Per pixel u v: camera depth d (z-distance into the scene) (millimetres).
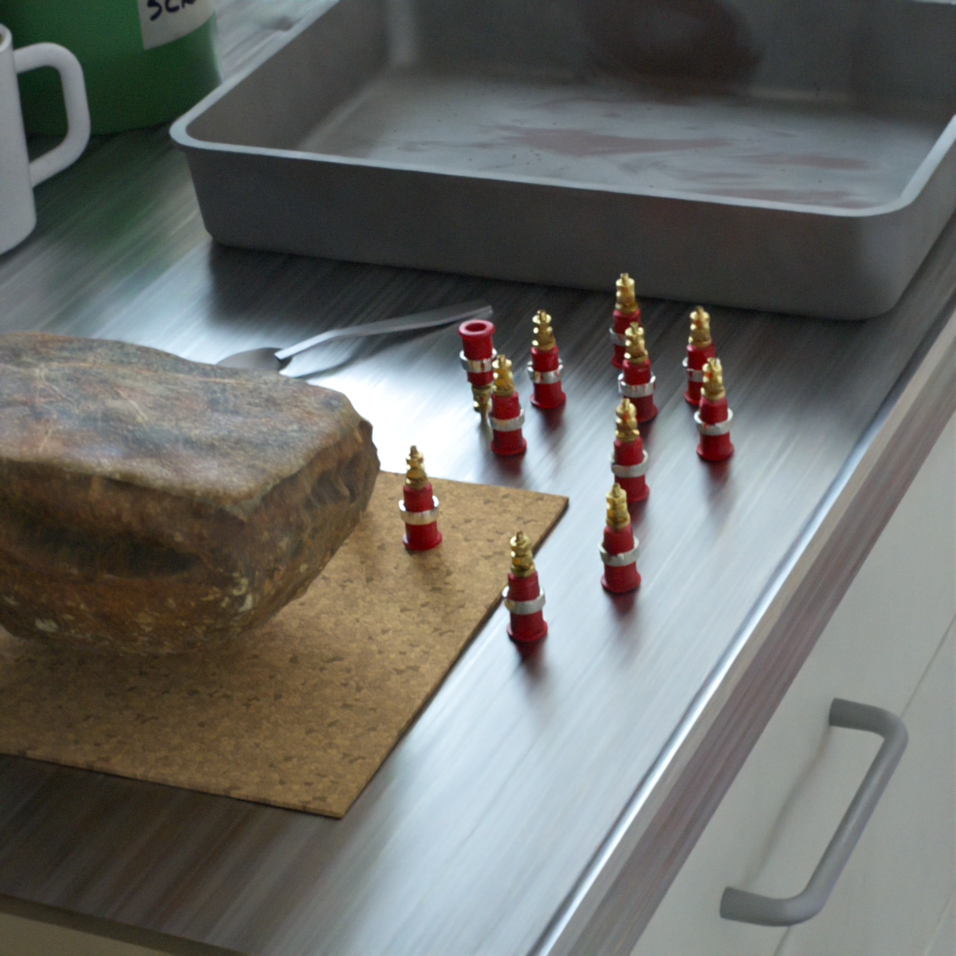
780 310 1189
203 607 908
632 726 939
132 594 909
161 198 1349
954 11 1342
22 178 1300
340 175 1240
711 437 1085
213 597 905
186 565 902
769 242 1171
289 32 1374
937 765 1307
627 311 1148
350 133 1396
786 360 1157
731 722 957
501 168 1344
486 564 1030
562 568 1029
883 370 1143
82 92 1318
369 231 1251
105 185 1367
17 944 895
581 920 851
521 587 979
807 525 1036
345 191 1244
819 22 1372
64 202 1353
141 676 983
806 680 1082
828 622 1099
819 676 1098
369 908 866
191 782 926
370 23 1441
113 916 872
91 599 916
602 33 1422
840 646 1120
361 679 971
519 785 915
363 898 870
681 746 921
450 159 1358
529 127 1385
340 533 965
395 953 846
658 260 1198
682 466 1087
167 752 942
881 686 1190
